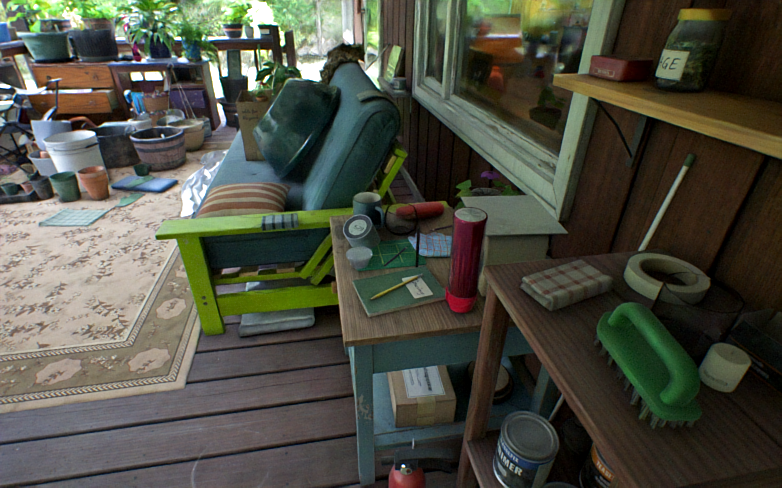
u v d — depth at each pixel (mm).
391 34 3081
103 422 1275
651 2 749
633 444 422
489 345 758
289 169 1762
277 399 1350
